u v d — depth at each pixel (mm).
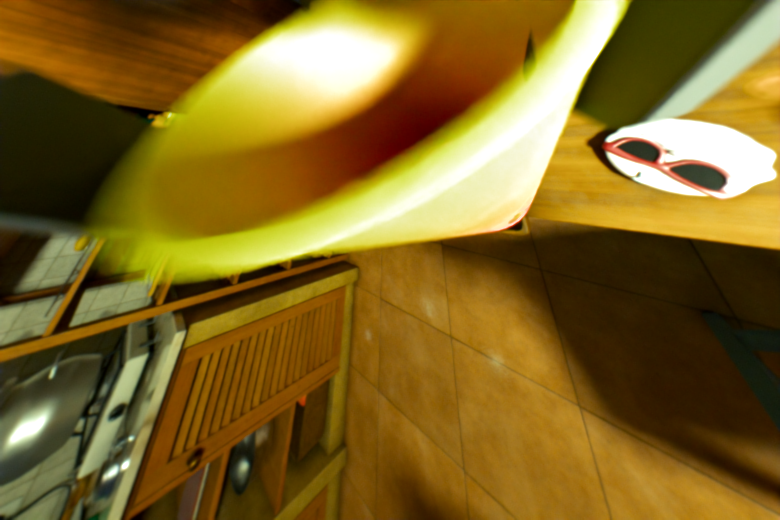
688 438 522
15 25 179
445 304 958
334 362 1071
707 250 600
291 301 1034
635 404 582
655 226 182
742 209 159
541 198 238
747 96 177
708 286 579
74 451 856
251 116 65
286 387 922
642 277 652
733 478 476
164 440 683
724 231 161
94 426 683
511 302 820
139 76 221
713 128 176
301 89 81
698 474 500
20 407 642
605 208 204
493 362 789
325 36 76
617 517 540
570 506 586
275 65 73
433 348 924
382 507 834
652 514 515
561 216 222
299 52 76
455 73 82
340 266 1331
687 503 496
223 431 767
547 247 814
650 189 191
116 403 711
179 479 678
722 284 568
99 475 639
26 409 641
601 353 648
